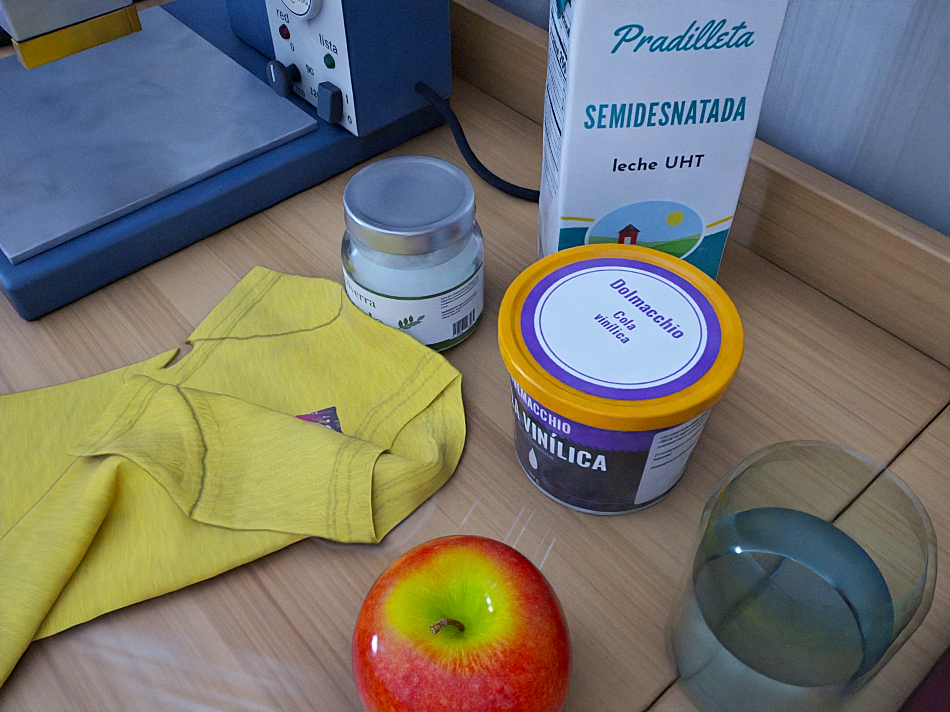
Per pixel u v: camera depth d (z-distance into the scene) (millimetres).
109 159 527
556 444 363
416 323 438
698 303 370
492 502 400
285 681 344
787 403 439
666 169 403
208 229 525
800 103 478
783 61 474
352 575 375
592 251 392
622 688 341
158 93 578
